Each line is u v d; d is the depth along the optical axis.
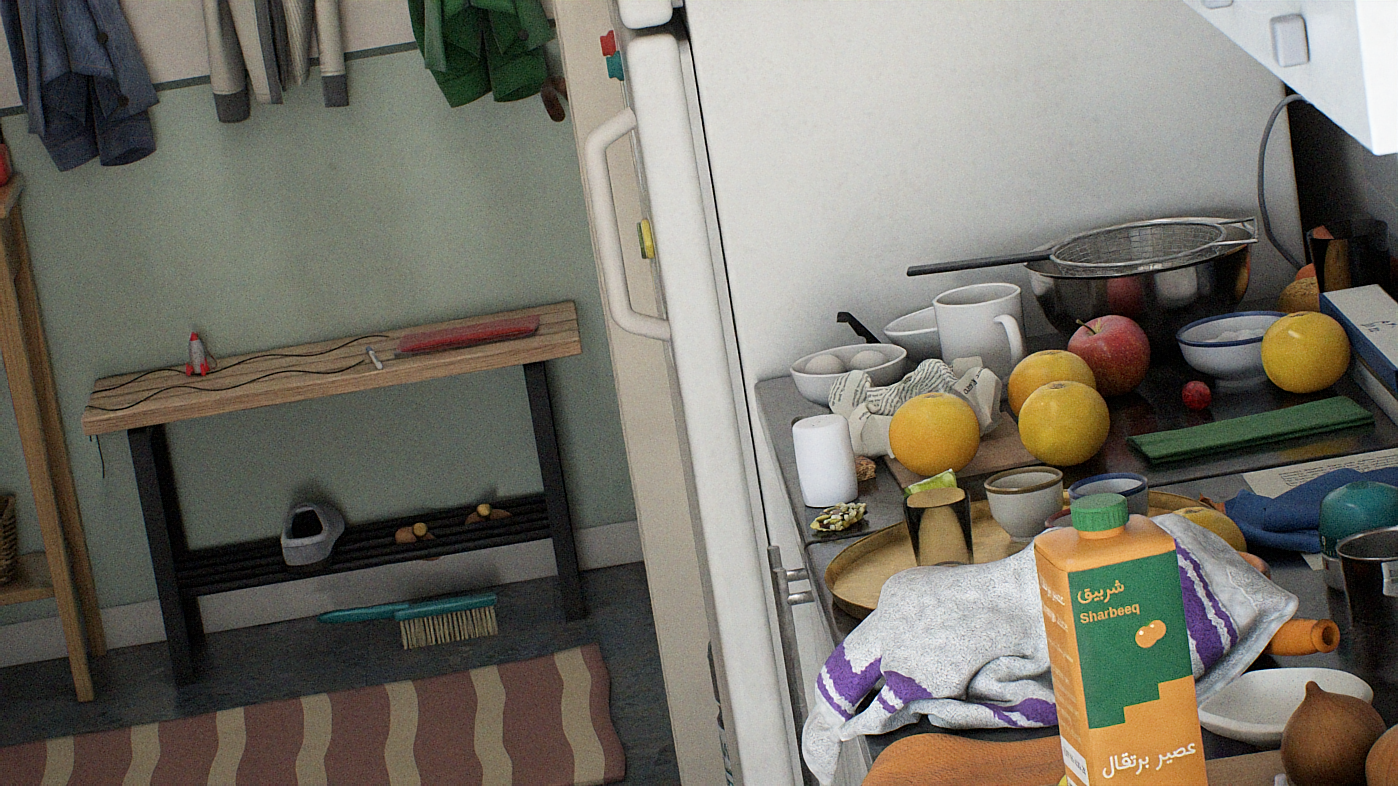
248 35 6.423
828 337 4.073
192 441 6.709
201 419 6.702
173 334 6.667
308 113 6.600
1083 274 3.864
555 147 6.637
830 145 4.030
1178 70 4.034
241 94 6.512
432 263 6.667
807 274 4.057
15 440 6.691
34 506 6.717
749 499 4.115
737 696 4.152
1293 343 3.644
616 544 6.781
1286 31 1.547
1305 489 3.306
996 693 2.952
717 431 4.087
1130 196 4.059
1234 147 4.055
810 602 3.746
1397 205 3.899
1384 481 3.368
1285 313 3.773
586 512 6.776
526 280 6.683
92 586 6.714
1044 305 3.889
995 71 4.023
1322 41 1.521
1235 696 2.836
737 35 4.000
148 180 6.609
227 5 6.477
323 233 6.645
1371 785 2.565
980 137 4.037
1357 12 1.448
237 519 6.743
